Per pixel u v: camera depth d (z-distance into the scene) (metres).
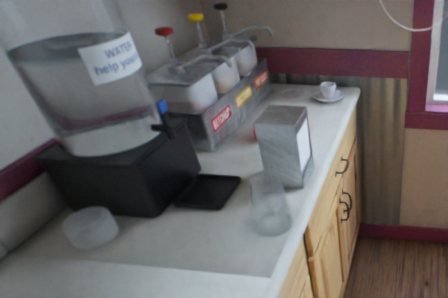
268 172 0.993
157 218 0.913
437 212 2.033
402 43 1.507
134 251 0.824
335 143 1.222
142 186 0.854
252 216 0.919
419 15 1.419
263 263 0.795
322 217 1.170
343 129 1.314
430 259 2.046
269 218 0.913
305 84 1.657
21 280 0.759
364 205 2.055
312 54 1.561
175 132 0.951
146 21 1.223
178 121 0.977
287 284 0.872
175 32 1.369
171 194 0.953
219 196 0.977
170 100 1.102
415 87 1.596
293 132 0.907
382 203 2.036
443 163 1.835
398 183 1.939
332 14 1.471
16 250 0.827
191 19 1.158
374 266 2.006
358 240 2.165
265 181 1.039
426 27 1.442
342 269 1.632
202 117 1.093
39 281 0.757
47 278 0.763
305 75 1.629
